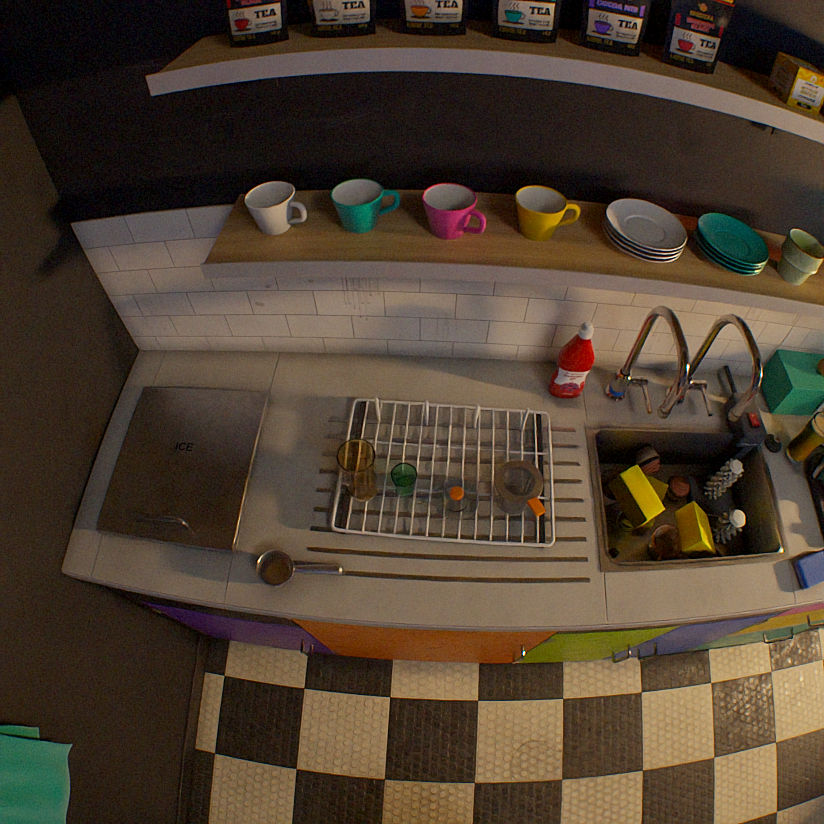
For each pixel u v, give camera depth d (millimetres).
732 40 541
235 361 1212
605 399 1143
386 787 1386
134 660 1159
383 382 1172
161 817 1118
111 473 1035
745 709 1449
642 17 476
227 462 1033
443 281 1017
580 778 1379
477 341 1161
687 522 1035
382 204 821
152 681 1238
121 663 1093
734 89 495
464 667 1630
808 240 708
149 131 738
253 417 1096
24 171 713
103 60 611
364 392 1157
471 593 902
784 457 1044
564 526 973
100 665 998
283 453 1069
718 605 860
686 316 1037
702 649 1525
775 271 752
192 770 1374
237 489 998
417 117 732
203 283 1042
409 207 815
